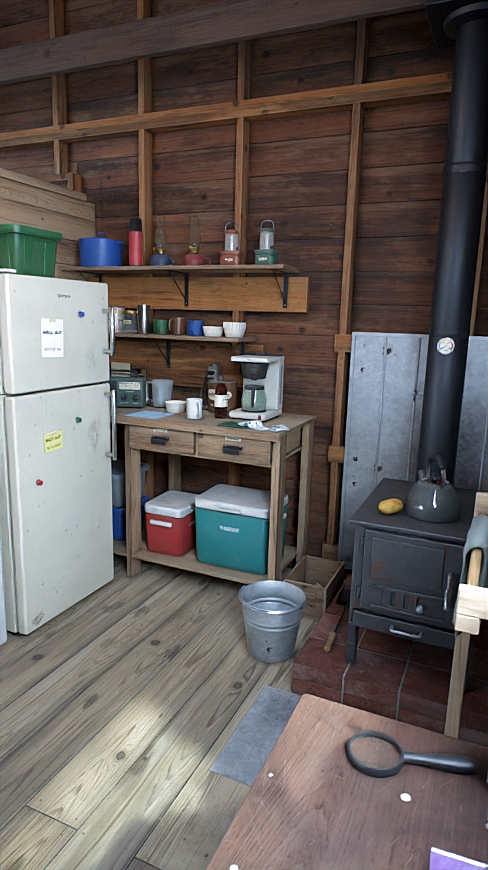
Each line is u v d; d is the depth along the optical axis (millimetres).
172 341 3373
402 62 2698
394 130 2767
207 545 2984
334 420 3054
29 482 2387
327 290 3034
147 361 3468
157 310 3478
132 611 2781
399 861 704
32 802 1683
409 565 1975
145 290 3386
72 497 2645
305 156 2959
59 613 2653
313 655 2234
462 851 719
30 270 2443
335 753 877
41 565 2507
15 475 2327
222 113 3004
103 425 2796
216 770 1817
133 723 2021
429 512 2024
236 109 2971
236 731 1991
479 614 985
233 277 3144
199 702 2141
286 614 2324
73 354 2546
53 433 2482
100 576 2908
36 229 2408
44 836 1575
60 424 2519
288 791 804
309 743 896
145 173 3267
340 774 837
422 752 884
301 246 3050
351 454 3011
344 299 2919
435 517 2021
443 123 2674
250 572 2915
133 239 3179
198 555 3023
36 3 3444
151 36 2440
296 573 2944
